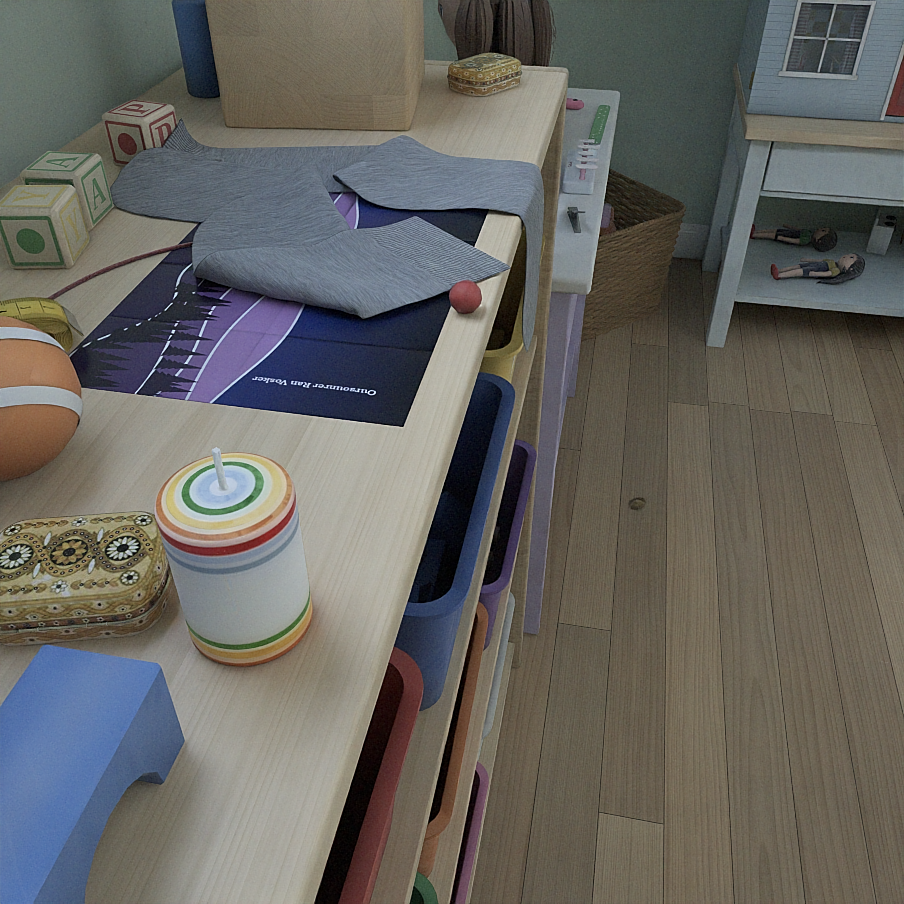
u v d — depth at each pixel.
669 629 1.356
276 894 0.219
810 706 1.247
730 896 1.042
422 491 0.336
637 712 1.240
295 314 0.439
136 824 0.233
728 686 1.274
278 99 0.637
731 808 1.128
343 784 0.246
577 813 1.123
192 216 0.526
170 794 0.240
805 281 1.962
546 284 0.895
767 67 1.665
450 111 0.681
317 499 0.333
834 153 1.679
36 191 0.473
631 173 2.227
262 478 0.253
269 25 0.605
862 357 1.953
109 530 0.291
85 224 0.494
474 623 0.819
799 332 2.036
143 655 0.276
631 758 1.184
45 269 0.478
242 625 0.258
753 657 1.314
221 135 0.641
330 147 0.616
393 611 0.291
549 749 1.194
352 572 0.303
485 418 0.665
